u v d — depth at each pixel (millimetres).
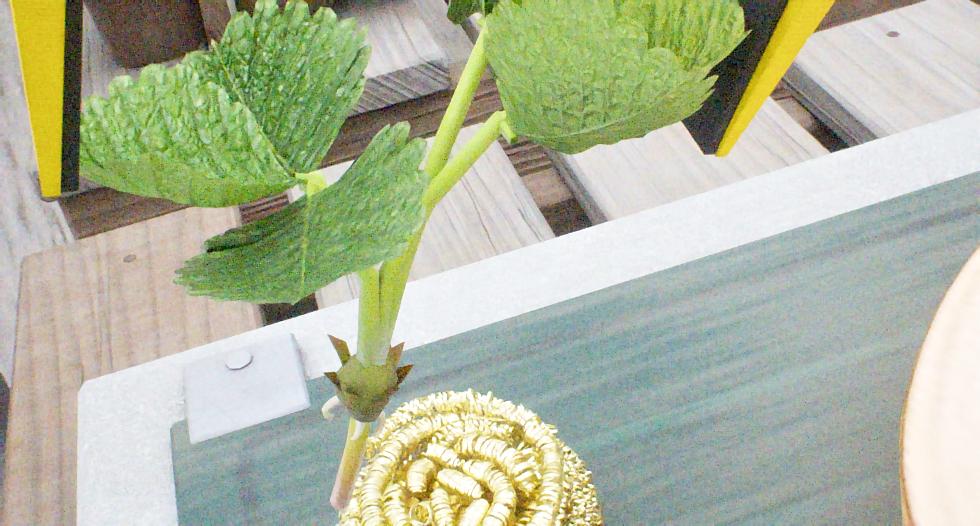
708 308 305
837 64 453
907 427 221
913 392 227
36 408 366
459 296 333
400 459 239
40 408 366
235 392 308
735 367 286
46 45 119
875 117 419
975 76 430
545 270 336
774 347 290
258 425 298
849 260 311
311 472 282
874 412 267
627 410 281
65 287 417
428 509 226
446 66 520
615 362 295
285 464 285
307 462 284
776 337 292
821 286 305
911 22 469
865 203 337
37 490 337
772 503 252
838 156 357
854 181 346
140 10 537
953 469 211
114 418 316
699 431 272
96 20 540
